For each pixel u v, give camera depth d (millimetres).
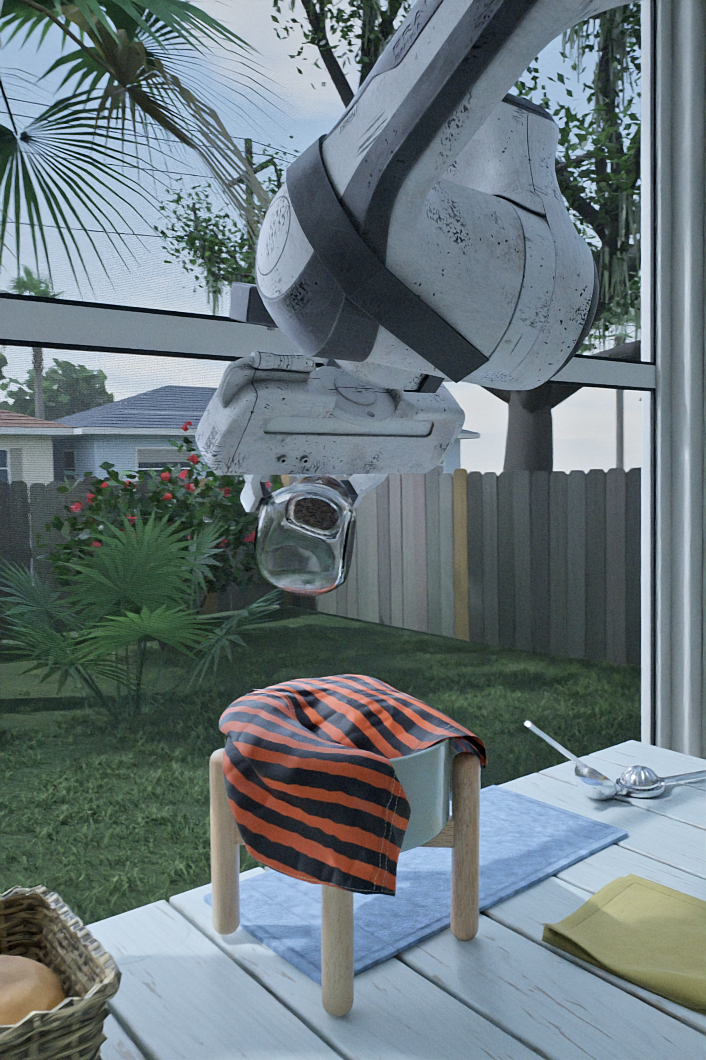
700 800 967
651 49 1304
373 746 658
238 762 622
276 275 400
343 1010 589
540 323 428
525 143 448
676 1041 562
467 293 405
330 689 713
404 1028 581
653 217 1317
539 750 3452
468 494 6052
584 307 435
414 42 346
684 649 1354
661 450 1336
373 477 670
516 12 313
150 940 698
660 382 1329
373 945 676
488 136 451
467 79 330
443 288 399
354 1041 569
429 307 398
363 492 680
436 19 336
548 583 5522
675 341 1338
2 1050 483
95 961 551
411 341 411
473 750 684
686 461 1334
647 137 1357
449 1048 560
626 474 5023
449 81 331
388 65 359
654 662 1361
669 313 1336
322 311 391
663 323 1327
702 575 1359
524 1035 571
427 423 641
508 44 323
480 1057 550
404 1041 568
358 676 750
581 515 5283
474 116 343
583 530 5277
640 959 649
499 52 325
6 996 534
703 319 1335
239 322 887
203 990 629
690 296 1315
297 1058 553
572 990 619
